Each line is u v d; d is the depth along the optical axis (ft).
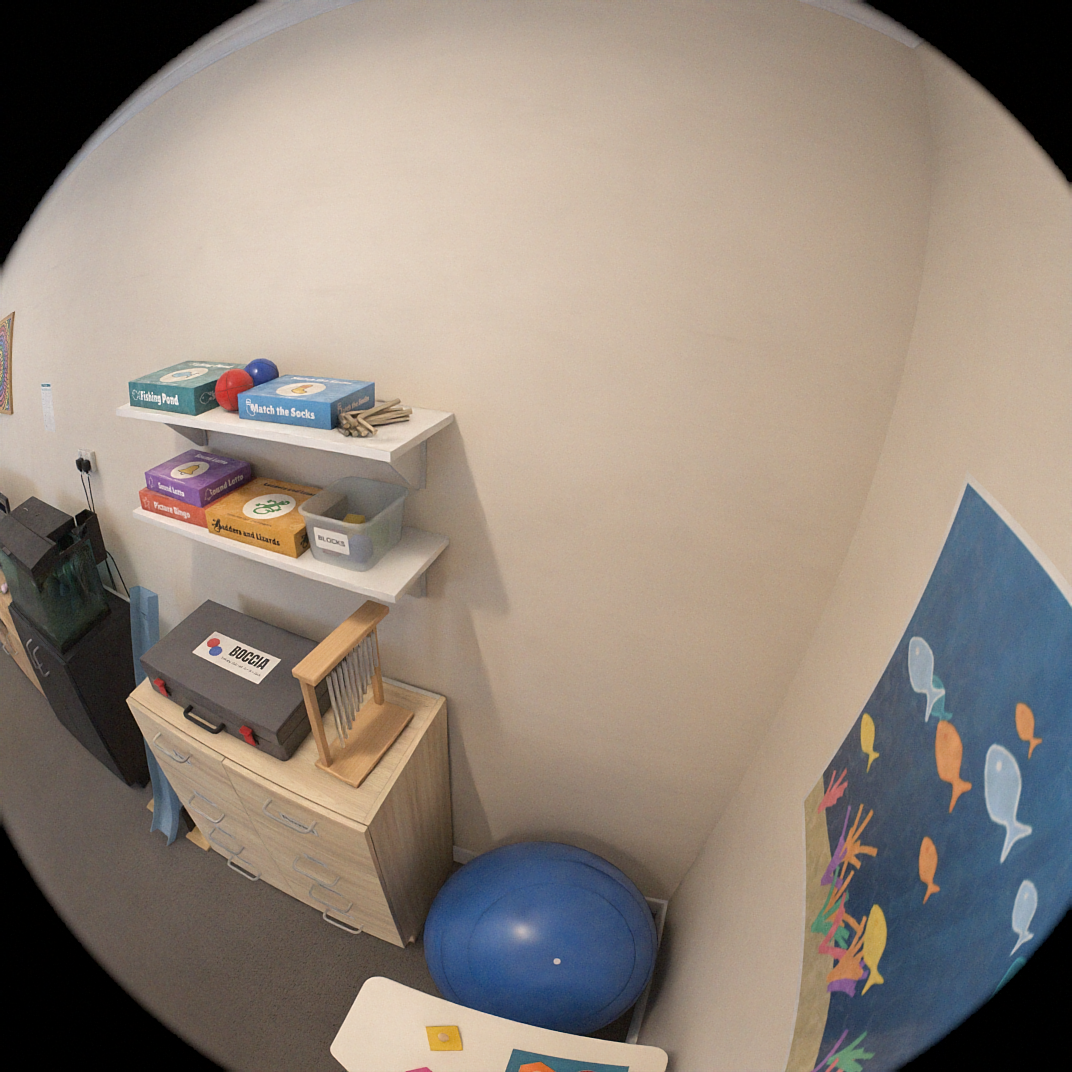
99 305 3.742
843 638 2.928
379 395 3.507
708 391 2.997
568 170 2.589
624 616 3.818
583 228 2.736
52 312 3.964
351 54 2.347
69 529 4.643
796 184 2.322
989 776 1.199
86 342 3.995
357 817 3.392
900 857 1.532
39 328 4.143
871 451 2.885
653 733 4.263
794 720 3.421
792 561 3.325
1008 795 1.058
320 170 2.833
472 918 3.681
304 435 2.868
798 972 1.834
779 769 3.406
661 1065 2.375
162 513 3.615
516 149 2.582
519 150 2.582
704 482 3.247
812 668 3.356
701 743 4.197
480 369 3.265
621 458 3.311
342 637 3.491
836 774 2.441
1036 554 1.245
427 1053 2.337
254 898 4.886
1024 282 1.286
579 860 4.277
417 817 4.369
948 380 2.036
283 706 3.701
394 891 4.056
